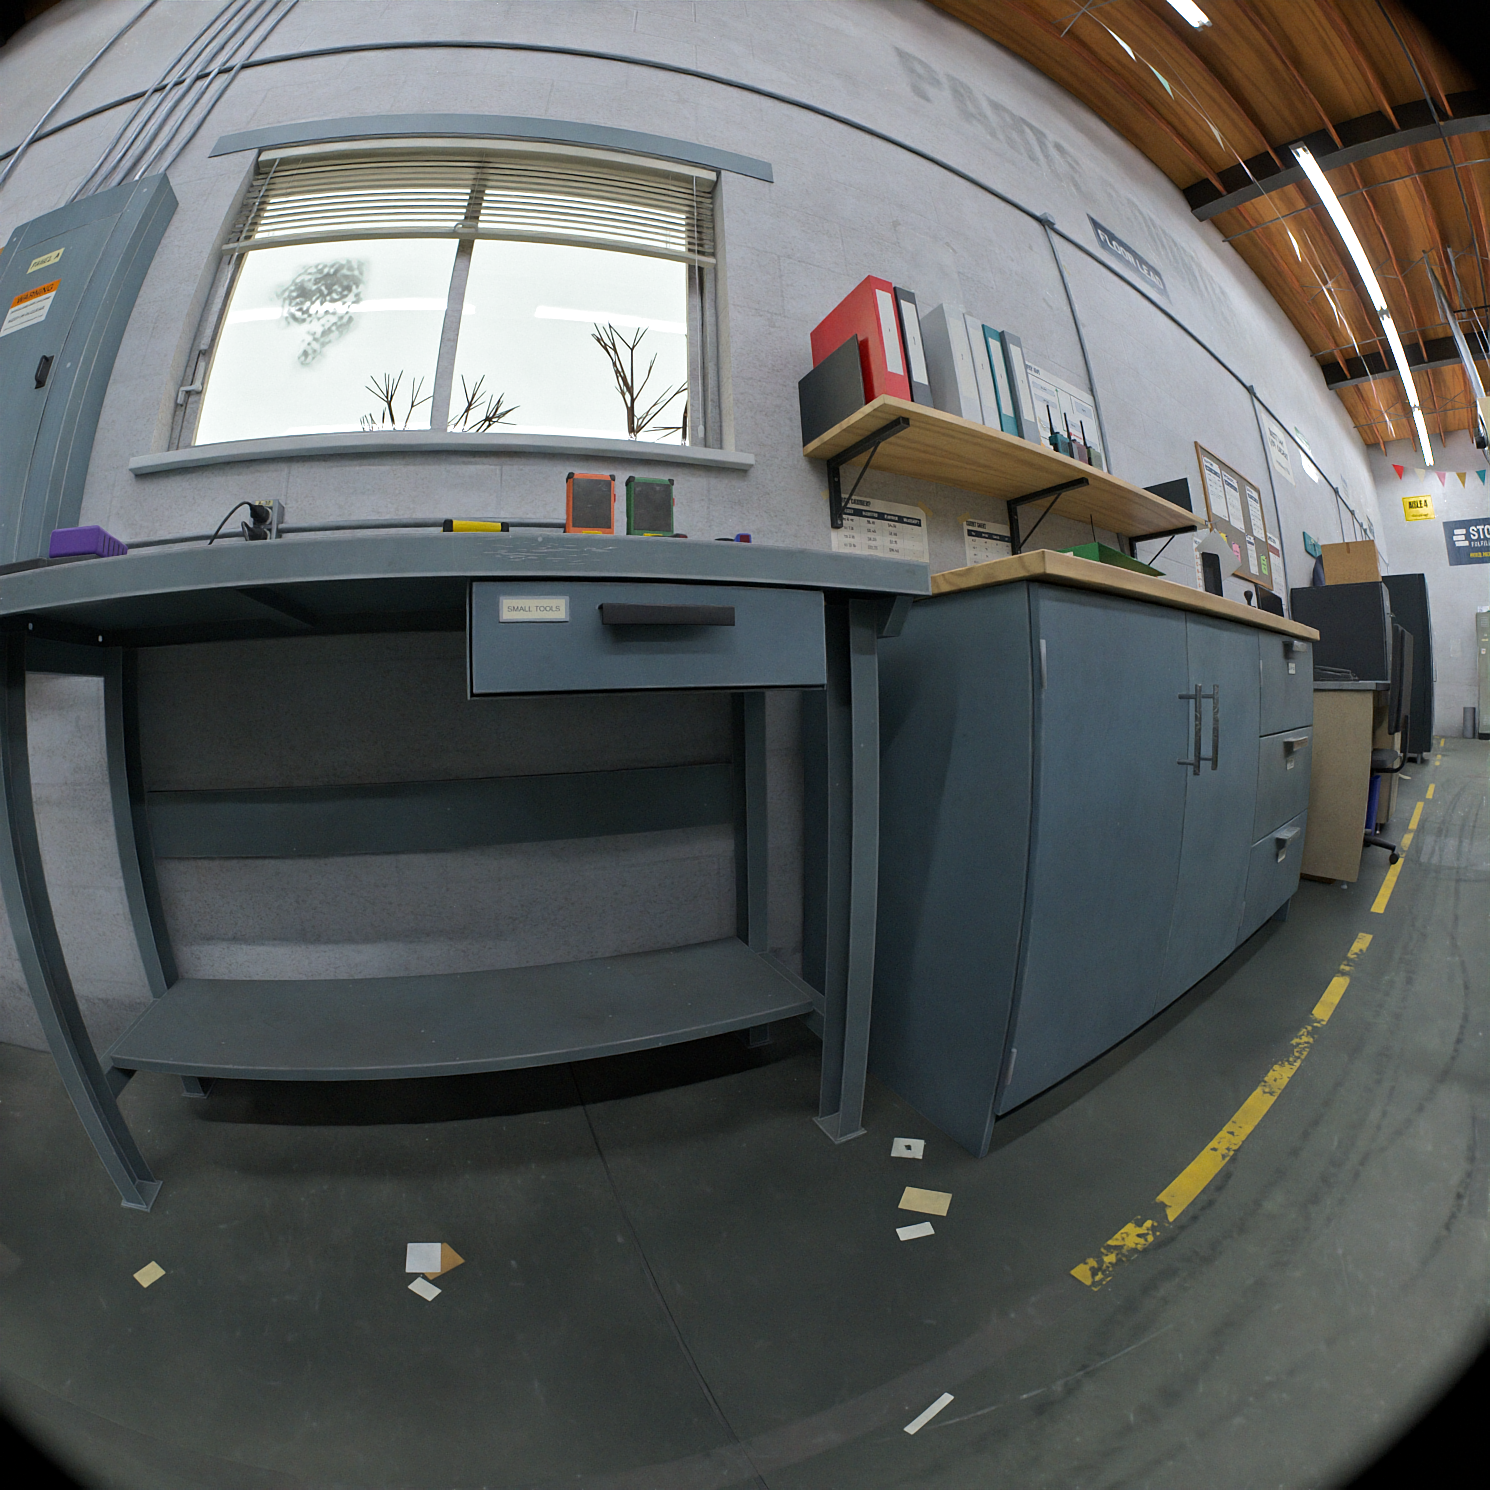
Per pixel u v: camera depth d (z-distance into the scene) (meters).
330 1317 0.381
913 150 1.378
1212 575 1.131
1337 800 1.398
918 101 1.421
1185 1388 0.204
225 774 0.854
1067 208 1.727
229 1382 0.211
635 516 0.900
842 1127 0.829
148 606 0.638
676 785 1.141
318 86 0.725
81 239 0.483
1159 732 0.801
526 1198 0.688
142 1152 0.525
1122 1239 0.480
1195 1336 0.270
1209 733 0.882
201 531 0.792
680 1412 0.339
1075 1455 0.183
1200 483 2.003
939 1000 0.851
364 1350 0.348
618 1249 0.600
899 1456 0.252
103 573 0.401
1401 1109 0.404
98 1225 0.327
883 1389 0.350
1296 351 3.347
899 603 0.771
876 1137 0.826
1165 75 1.463
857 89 1.314
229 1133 0.666
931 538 1.382
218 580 0.457
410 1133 0.800
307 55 0.672
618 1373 0.391
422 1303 0.451
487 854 1.038
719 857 1.204
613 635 0.617
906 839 0.938
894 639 0.949
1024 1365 0.335
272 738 0.888
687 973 1.018
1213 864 0.922
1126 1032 0.832
